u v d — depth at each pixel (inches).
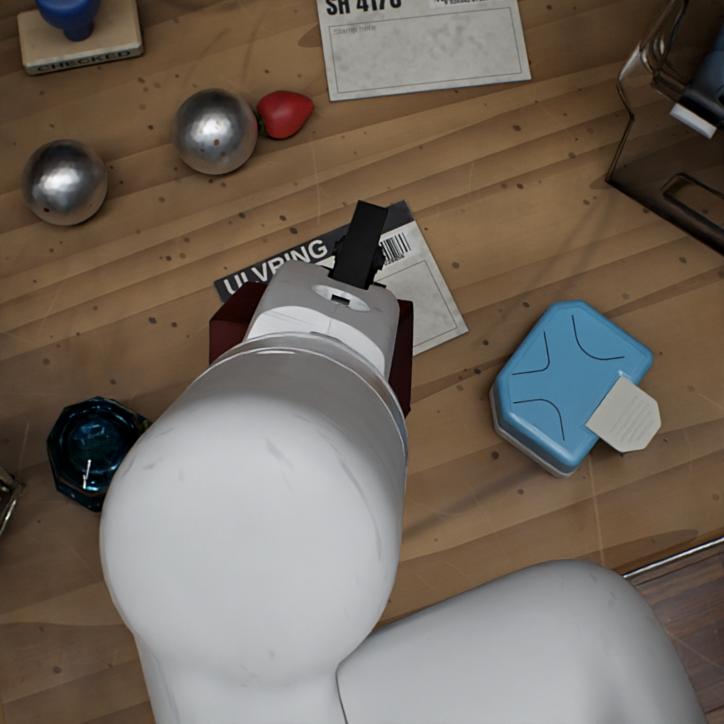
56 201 30.94
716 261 32.53
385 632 16.65
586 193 32.79
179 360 31.74
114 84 33.06
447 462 31.42
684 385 31.91
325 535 15.21
